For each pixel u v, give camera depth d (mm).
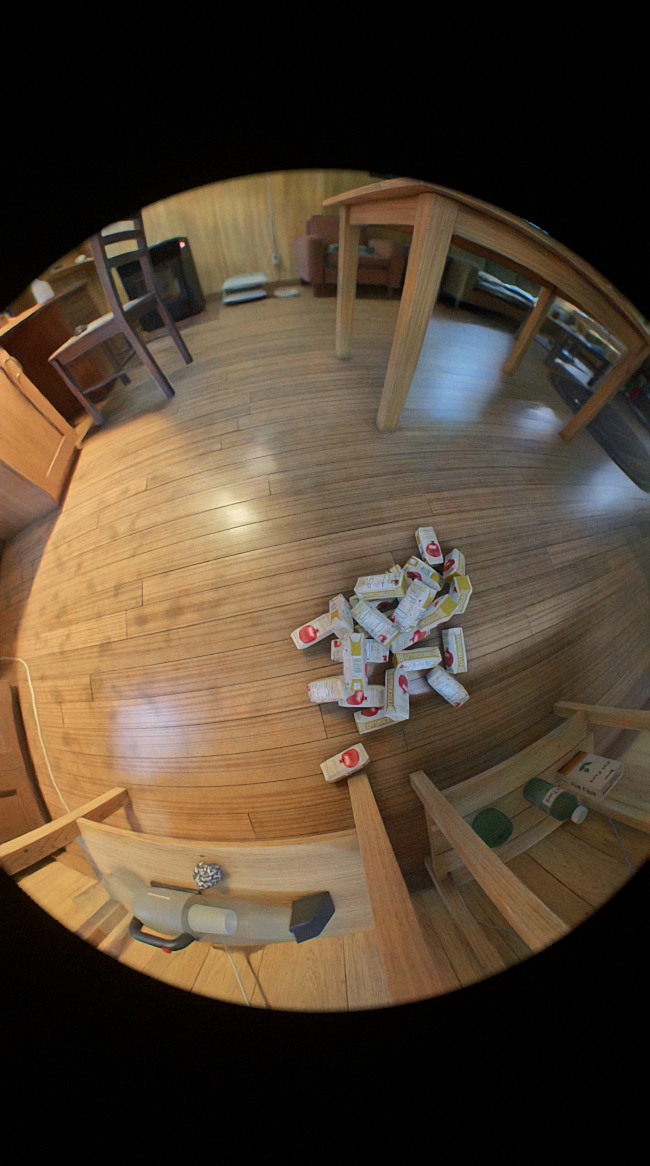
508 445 723
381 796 446
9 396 265
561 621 547
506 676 512
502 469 684
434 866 324
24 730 431
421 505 634
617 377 322
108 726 472
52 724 454
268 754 473
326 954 160
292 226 710
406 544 603
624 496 710
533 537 616
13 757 320
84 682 499
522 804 322
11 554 614
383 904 129
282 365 837
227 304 1246
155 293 454
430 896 279
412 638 499
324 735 485
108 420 792
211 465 675
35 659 506
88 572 585
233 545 601
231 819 424
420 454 687
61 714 467
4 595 563
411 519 624
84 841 217
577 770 292
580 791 250
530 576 582
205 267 972
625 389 1147
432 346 941
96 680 504
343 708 501
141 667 518
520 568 588
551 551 605
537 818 304
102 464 705
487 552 600
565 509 653
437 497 644
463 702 463
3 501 447
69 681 496
